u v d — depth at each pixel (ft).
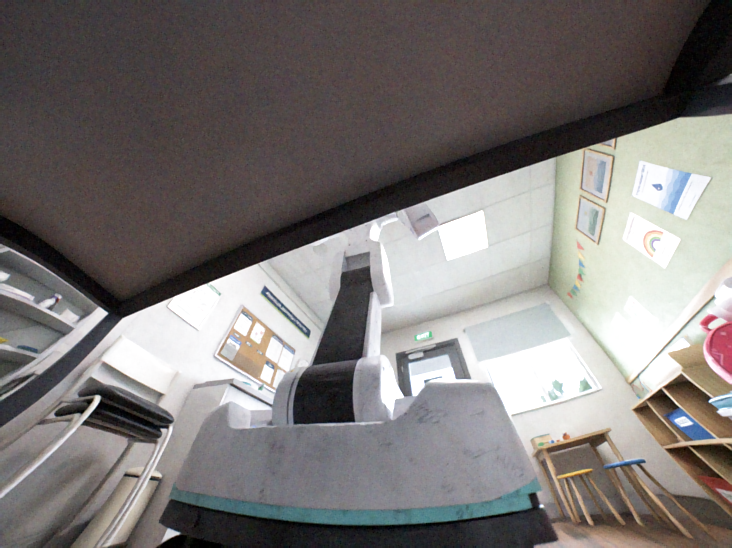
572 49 0.964
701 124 2.896
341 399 1.063
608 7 0.848
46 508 2.551
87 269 1.884
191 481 0.793
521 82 1.086
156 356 4.537
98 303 2.002
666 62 0.964
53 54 0.922
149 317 4.689
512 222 8.603
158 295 1.900
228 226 1.628
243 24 0.919
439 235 8.907
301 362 9.281
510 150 1.188
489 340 9.762
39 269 6.314
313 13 0.913
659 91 1.044
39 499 2.530
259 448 0.791
